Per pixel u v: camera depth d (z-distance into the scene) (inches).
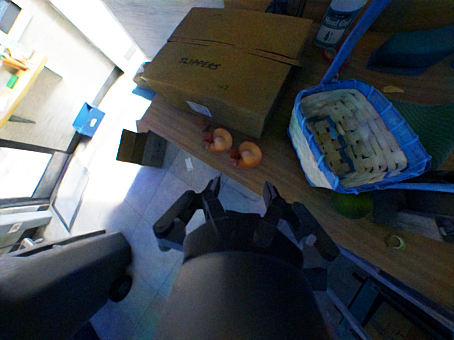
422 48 8.65
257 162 11.55
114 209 55.19
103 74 61.76
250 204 43.44
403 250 8.26
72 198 62.92
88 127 60.81
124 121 61.06
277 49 8.08
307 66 11.86
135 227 51.55
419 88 9.45
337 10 8.94
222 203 45.42
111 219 54.92
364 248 8.84
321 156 6.32
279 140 11.54
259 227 3.33
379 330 25.22
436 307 12.17
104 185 58.44
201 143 13.09
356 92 7.50
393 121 6.22
